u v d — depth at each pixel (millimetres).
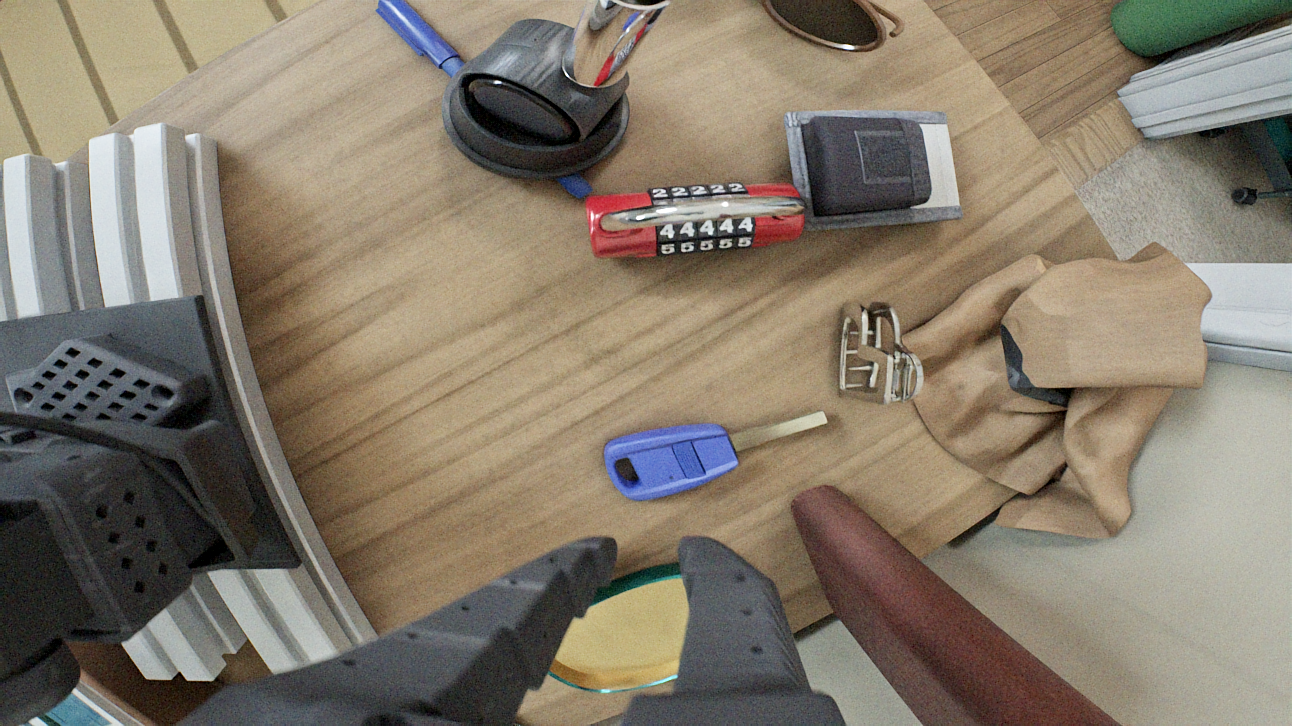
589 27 144
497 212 237
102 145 163
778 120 265
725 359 254
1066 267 248
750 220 226
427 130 232
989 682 106
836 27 254
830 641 261
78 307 175
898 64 280
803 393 261
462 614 64
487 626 62
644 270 249
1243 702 118
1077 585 221
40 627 56
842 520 214
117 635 70
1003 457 276
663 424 247
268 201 214
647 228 219
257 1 889
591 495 238
